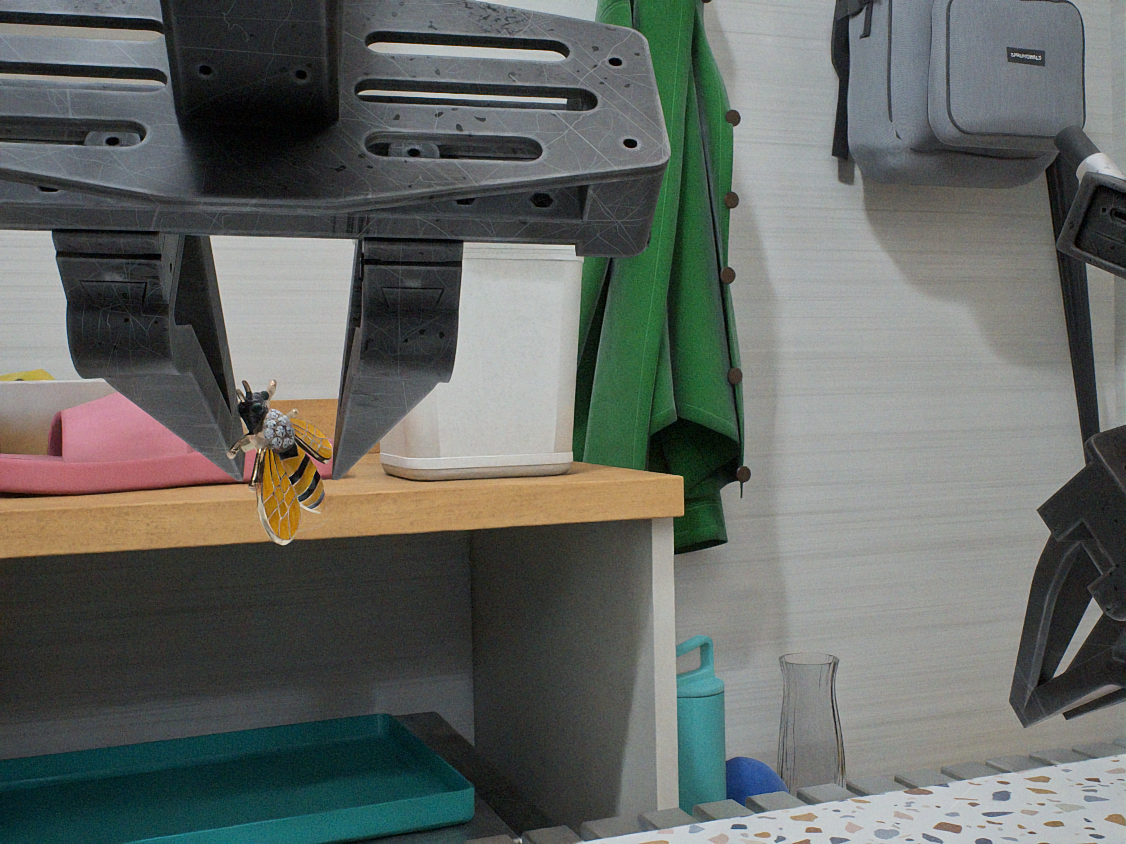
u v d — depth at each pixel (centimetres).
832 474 156.8
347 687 136.2
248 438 29.0
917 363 160.9
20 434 100.1
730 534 152.0
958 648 163.7
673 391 131.7
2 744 124.5
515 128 23.3
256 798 104.1
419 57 24.2
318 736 118.5
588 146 23.2
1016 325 166.2
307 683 134.7
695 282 131.3
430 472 91.6
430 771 108.4
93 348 24.4
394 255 24.3
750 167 152.3
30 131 24.3
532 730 121.4
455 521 86.4
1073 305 162.4
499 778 109.0
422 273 24.6
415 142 23.0
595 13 145.1
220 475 92.7
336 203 21.5
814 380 155.7
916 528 161.2
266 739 116.6
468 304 91.5
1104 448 32.5
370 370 25.5
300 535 82.7
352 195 21.6
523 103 26.1
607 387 131.0
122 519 78.9
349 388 27.6
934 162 146.0
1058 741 169.4
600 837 70.9
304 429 31.4
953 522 163.1
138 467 88.8
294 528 29.1
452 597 140.1
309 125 22.6
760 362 153.1
